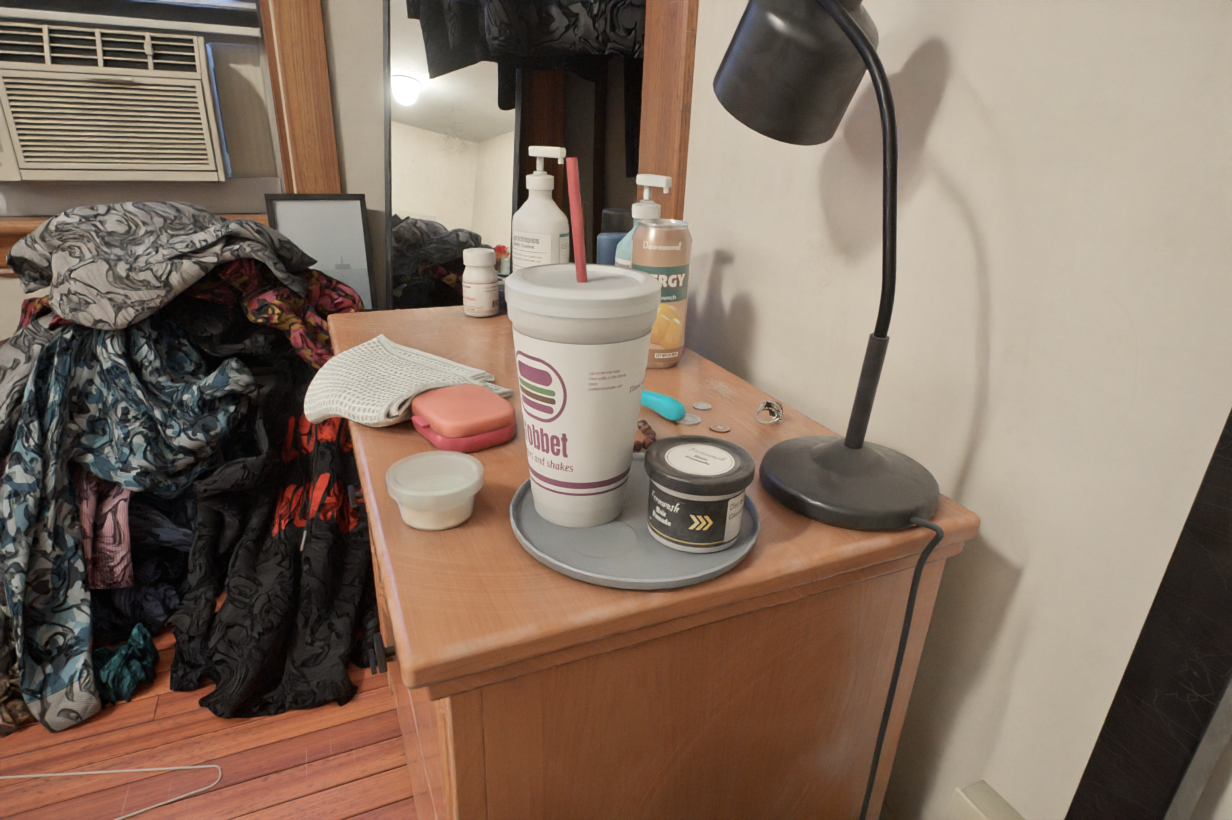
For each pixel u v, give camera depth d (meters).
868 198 0.655
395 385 0.646
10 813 0.929
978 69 0.536
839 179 0.686
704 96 0.888
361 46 1.640
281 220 1.653
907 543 0.471
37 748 1.024
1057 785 0.549
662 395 0.644
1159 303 0.441
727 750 0.511
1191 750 0.393
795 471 0.507
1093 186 0.469
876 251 0.654
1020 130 0.511
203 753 1.026
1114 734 0.431
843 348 0.710
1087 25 0.460
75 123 1.430
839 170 0.685
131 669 1.110
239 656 1.133
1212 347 0.418
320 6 1.565
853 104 0.658
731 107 0.557
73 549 1.122
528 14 1.122
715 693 0.481
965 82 0.547
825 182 0.705
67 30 1.415
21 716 1.048
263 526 1.289
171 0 1.481
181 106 1.515
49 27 1.397
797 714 0.530
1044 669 0.547
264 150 1.705
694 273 0.964
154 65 1.464
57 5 1.421
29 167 1.425
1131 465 0.469
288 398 1.365
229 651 1.133
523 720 0.417
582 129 1.920
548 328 0.392
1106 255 0.467
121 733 1.054
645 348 0.423
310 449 1.366
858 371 0.695
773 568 0.429
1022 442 0.540
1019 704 0.571
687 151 0.940
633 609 0.392
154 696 1.123
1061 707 0.537
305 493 1.333
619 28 1.118
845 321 0.703
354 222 1.717
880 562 0.468
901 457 0.536
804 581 0.442
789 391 0.801
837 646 0.519
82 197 1.573
